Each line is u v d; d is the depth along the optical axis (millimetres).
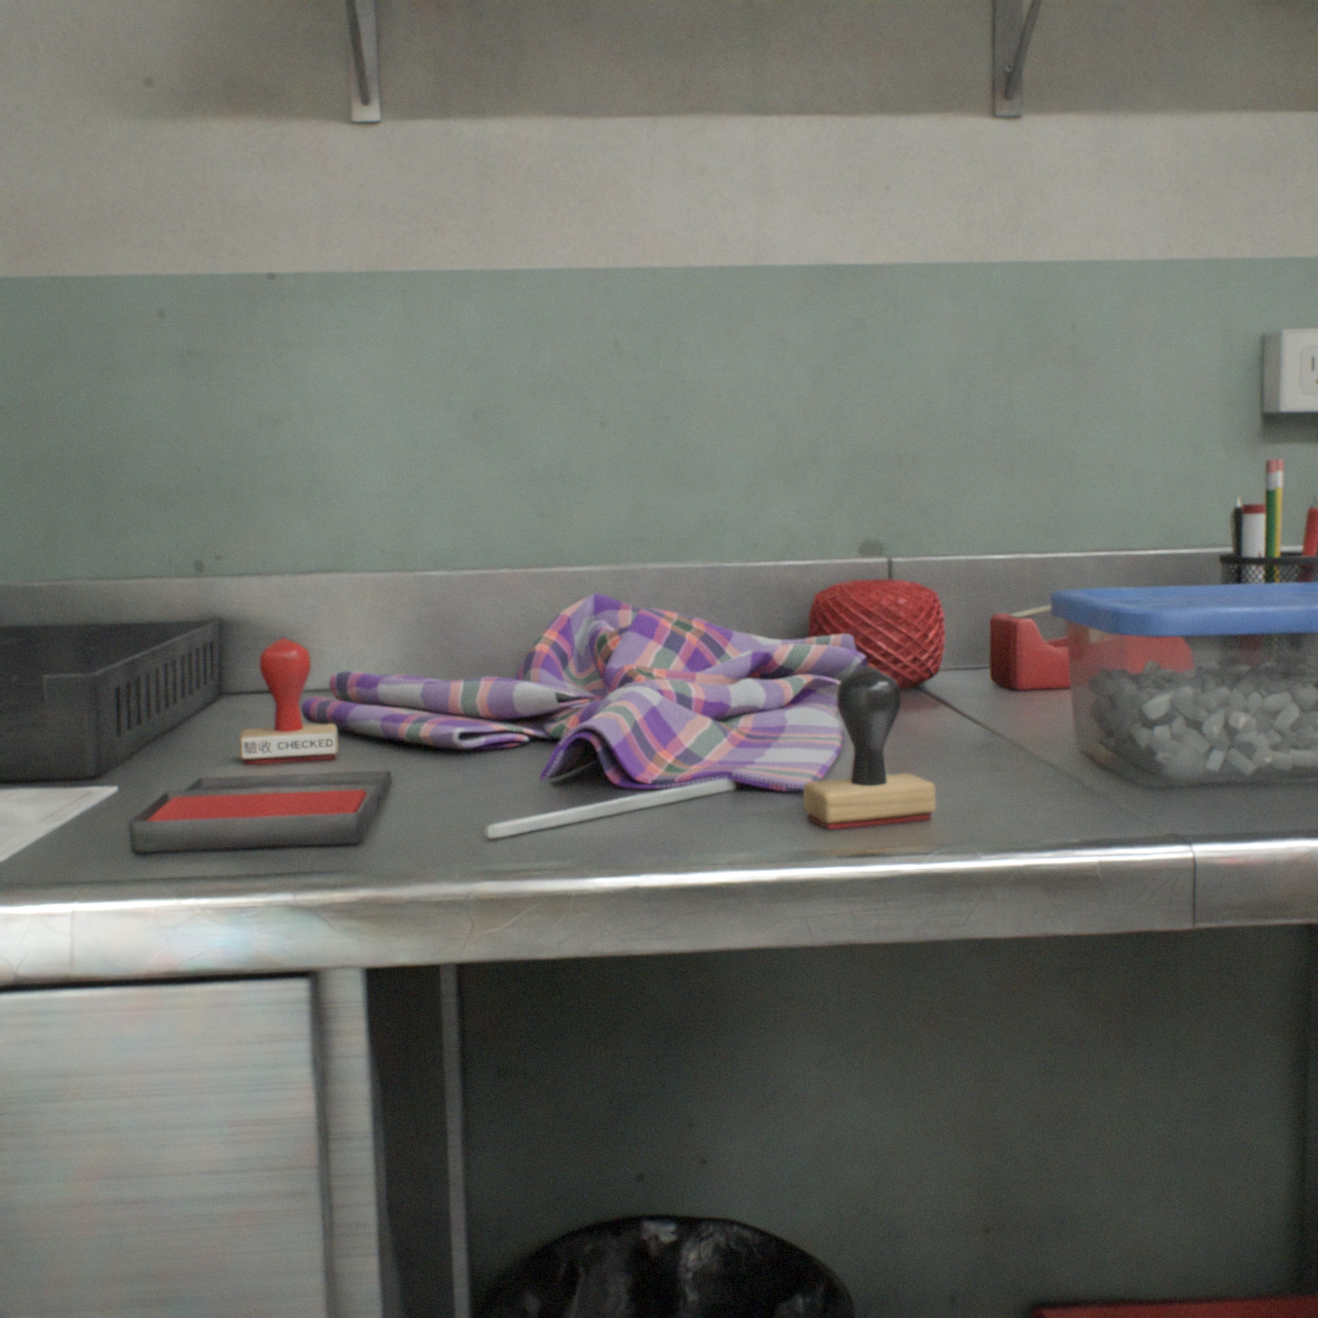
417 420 1276
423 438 1278
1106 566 1304
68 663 1227
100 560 1270
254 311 1256
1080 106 1285
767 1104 1369
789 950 1353
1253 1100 1402
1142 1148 1400
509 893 665
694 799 811
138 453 1262
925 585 1295
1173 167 1296
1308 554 1199
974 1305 1406
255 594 1255
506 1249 1367
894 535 1316
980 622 1302
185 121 1234
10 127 1225
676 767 868
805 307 1288
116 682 940
